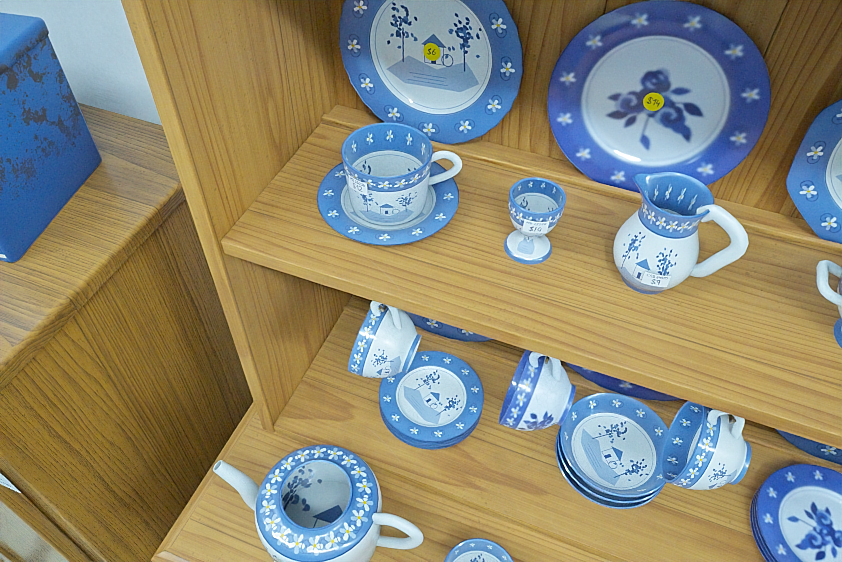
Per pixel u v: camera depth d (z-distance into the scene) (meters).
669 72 0.608
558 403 0.623
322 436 0.883
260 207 0.666
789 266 0.625
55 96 0.785
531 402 0.615
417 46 0.684
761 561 0.785
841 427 0.511
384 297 0.599
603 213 0.669
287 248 0.628
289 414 0.904
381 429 0.891
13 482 0.810
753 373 0.543
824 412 0.520
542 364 0.626
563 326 0.572
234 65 0.575
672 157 0.657
